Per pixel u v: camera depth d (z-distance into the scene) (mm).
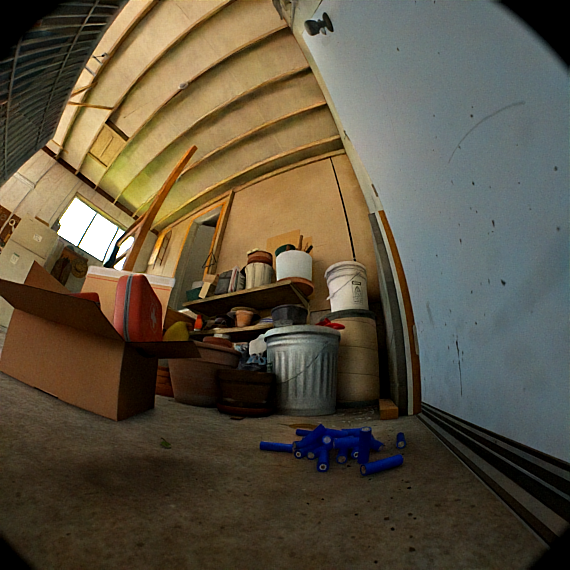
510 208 90
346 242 2050
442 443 232
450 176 179
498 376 133
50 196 1913
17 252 1186
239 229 2942
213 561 53
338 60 366
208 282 2061
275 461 273
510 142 59
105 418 290
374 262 1830
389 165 481
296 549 72
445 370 330
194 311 2288
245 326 1647
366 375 1093
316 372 891
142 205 3604
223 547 69
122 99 1468
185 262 3568
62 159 1963
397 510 101
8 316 1054
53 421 157
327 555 63
